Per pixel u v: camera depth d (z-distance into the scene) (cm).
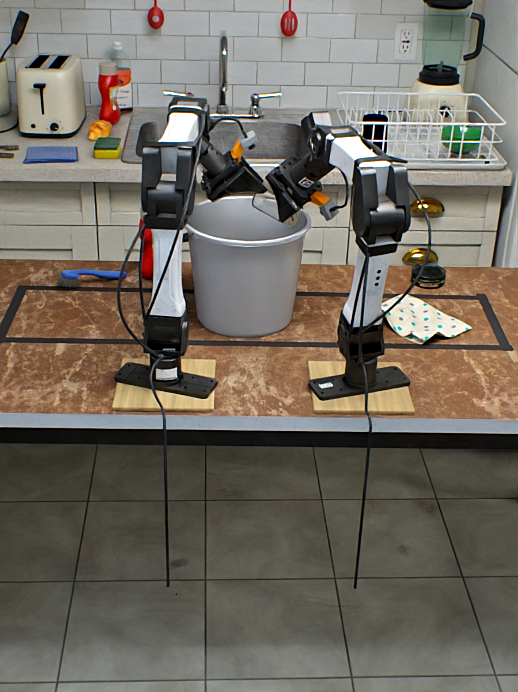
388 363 207.5
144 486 288.5
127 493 285.4
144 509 279.1
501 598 251.0
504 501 286.6
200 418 189.8
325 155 192.3
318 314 228.9
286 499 284.9
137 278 243.8
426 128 292.6
